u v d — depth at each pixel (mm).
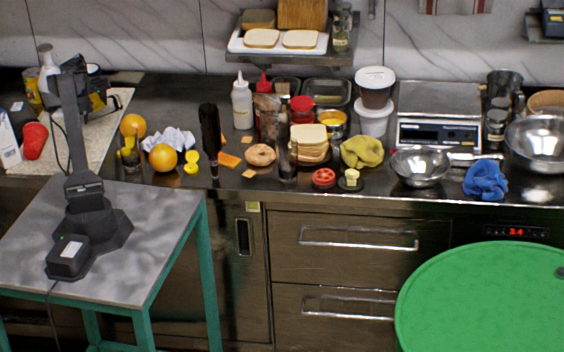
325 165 2662
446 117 2694
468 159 2584
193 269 2843
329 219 2636
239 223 2725
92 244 2331
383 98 2691
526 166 2522
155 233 2378
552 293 2145
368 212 2598
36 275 2263
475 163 2539
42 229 2415
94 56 3075
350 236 2661
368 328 2875
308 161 2658
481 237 2588
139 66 3071
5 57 3135
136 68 3078
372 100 2689
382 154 2649
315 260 2739
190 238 2767
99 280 2236
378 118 2770
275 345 2989
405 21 2820
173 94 3048
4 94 3103
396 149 2677
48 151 2787
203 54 3004
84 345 3227
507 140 2606
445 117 2695
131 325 3043
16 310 3140
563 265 2224
